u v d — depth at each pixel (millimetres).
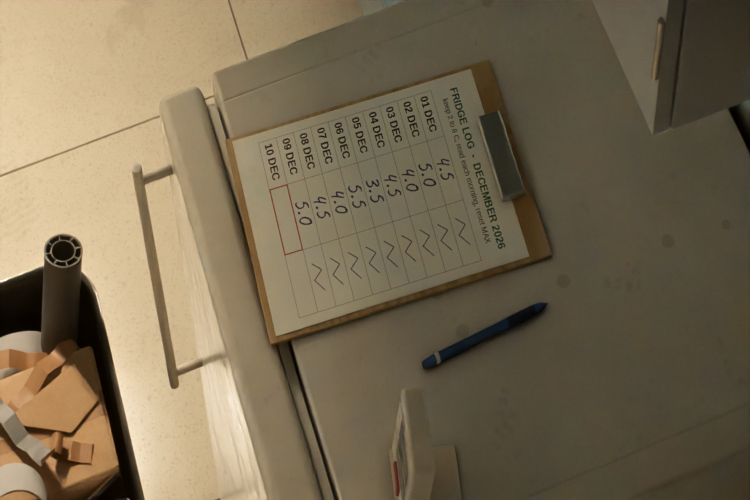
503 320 1780
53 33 3150
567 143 1890
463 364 1769
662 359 1759
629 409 1735
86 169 3004
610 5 1442
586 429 1727
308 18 3134
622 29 1427
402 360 1775
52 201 2976
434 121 1907
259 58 1968
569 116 1907
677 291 1795
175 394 2787
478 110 1911
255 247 1844
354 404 1754
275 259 1835
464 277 1812
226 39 3122
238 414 1835
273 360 1789
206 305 1925
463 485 1706
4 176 3006
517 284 1810
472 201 1855
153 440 2750
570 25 1966
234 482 2129
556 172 1873
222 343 1829
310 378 1771
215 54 3107
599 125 1899
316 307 1804
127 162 3006
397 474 1689
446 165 1879
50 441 2197
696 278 1801
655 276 1805
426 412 1650
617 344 1770
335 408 1753
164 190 2974
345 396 1759
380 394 1758
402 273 1818
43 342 2275
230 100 1943
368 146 1896
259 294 1817
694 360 1757
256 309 1818
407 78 1943
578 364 1762
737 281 1797
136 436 2755
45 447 2169
